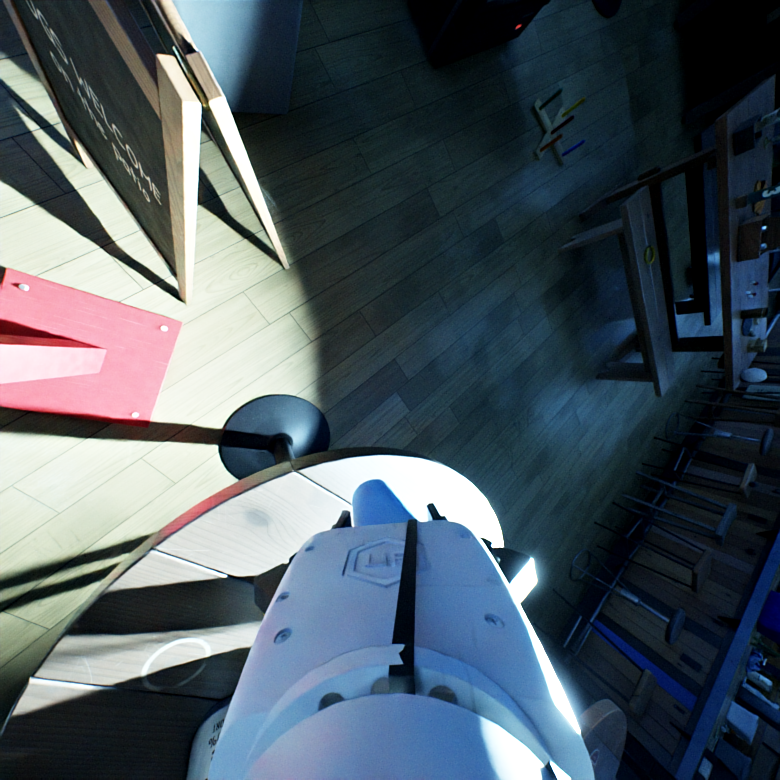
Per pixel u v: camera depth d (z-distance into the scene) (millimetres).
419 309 1550
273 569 154
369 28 1221
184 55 308
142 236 976
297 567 119
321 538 144
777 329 4470
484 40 1378
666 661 2444
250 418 1208
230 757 60
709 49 2549
